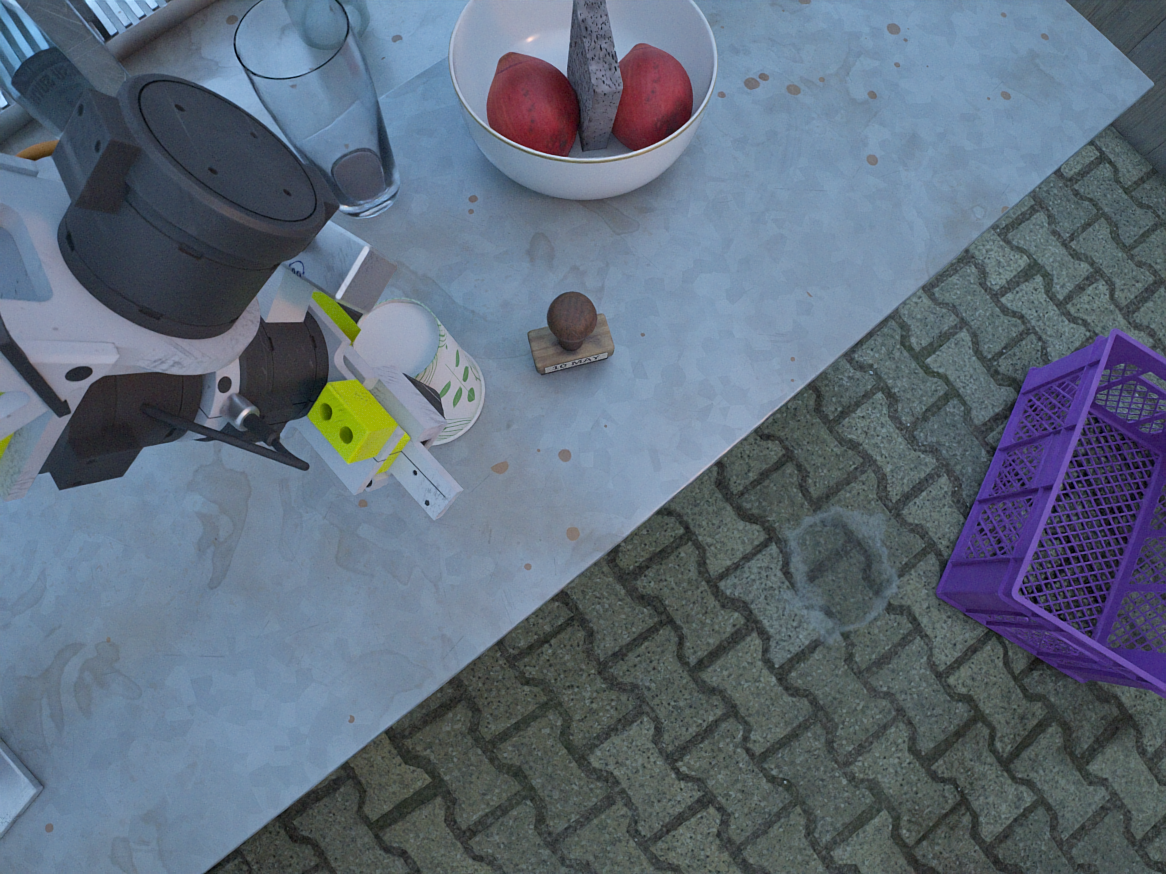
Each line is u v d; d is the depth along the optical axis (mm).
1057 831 1218
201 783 418
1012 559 1108
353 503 459
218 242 157
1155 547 1337
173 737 424
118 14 604
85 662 432
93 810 412
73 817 411
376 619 444
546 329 458
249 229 158
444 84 531
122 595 442
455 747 1229
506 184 512
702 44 471
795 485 1346
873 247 510
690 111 470
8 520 450
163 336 176
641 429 475
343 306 349
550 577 453
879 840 1209
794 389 484
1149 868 1204
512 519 460
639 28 514
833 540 1325
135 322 170
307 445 467
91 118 137
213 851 410
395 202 507
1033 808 1227
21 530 449
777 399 482
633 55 454
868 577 1314
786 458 1360
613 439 473
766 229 510
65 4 367
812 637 1286
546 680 1259
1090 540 1330
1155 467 1367
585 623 1285
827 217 514
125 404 198
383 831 1194
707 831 1208
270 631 440
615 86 401
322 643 440
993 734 1257
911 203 519
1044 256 1472
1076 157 1533
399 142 518
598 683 1260
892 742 1247
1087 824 1221
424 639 442
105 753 420
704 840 1204
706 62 471
